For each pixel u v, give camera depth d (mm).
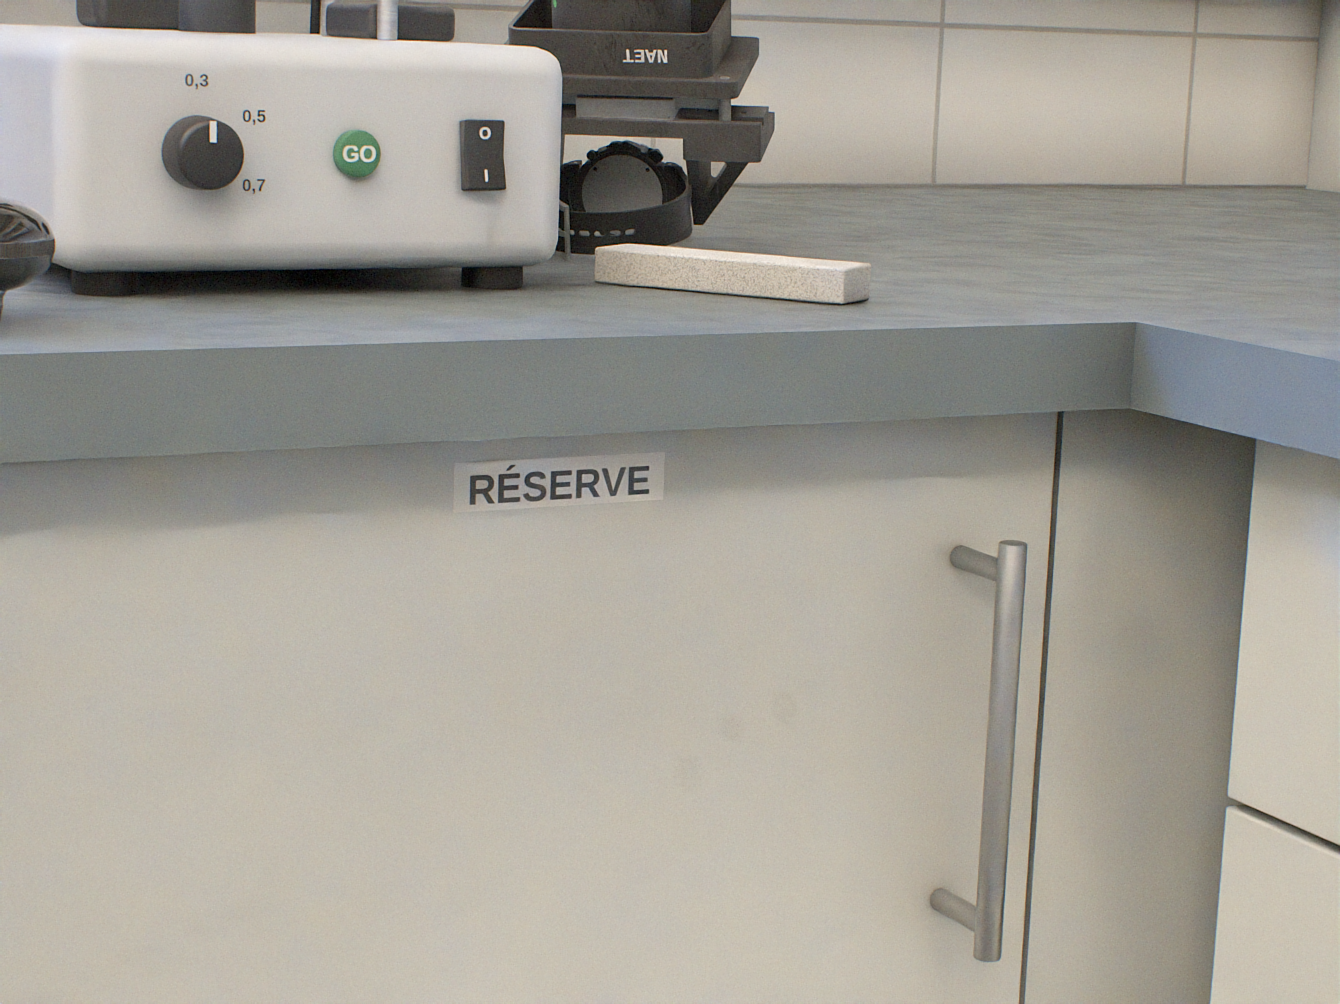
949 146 1568
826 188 1510
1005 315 858
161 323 753
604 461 810
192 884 771
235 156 801
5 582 726
